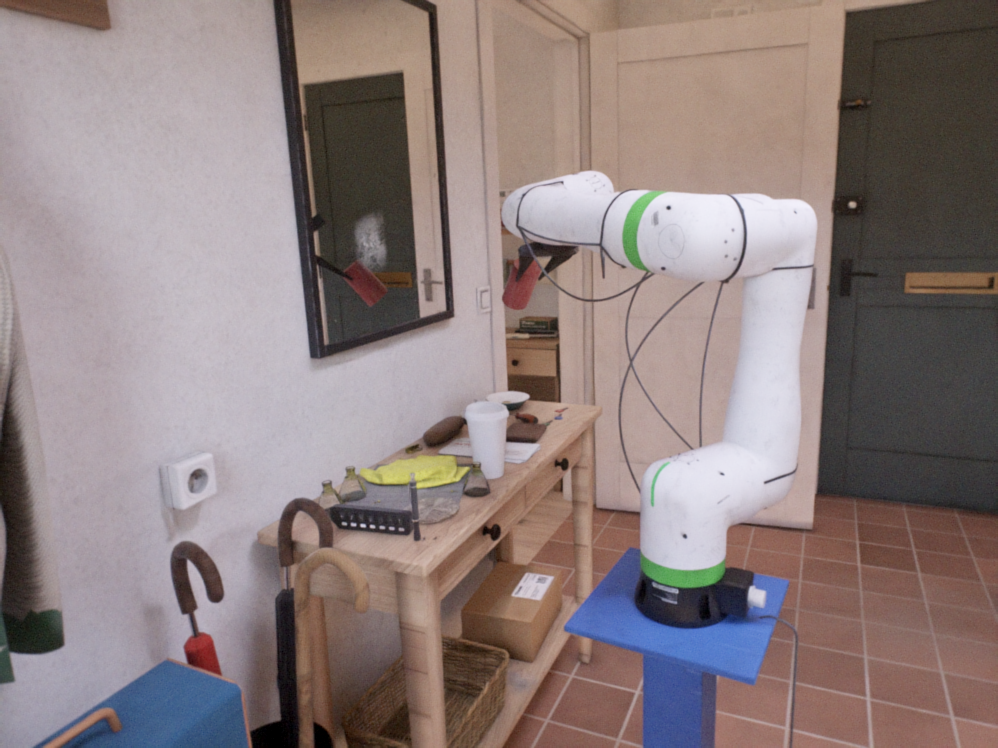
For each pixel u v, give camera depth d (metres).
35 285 0.911
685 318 2.910
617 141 2.836
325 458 1.466
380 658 1.697
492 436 1.455
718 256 0.954
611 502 3.190
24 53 0.883
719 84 2.677
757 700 1.944
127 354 1.037
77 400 0.971
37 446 0.793
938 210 2.868
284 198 1.315
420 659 1.209
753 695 1.964
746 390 1.144
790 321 1.097
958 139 2.790
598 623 1.108
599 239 1.112
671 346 2.955
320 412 1.443
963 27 2.700
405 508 1.337
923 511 3.075
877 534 2.880
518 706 1.666
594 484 3.257
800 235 1.052
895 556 2.698
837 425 3.197
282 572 1.299
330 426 1.475
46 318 0.926
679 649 1.035
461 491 1.417
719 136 2.717
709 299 2.855
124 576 1.052
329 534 1.173
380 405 1.638
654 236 1.001
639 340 2.993
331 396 1.473
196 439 1.160
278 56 1.282
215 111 1.159
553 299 3.625
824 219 2.655
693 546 1.065
